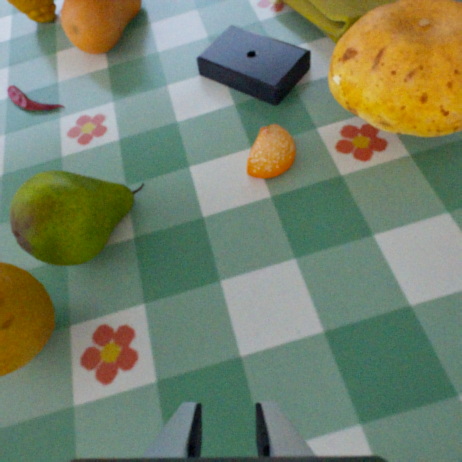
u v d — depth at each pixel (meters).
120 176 0.363
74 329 0.295
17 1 0.473
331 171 0.330
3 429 0.268
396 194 0.309
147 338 0.283
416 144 0.330
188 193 0.341
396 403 0.239
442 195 0.303
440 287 0.269
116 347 0.284
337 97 0.312
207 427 0.249
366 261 0.286
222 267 0.302
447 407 0.234
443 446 0.225
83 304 0.304
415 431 0.231
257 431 0.135
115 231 0.334
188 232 0.322
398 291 0.272
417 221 0.295
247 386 0.257
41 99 0.436
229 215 0.324
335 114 0.360
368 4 0.397
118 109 0.408
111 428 0.257
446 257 0.279
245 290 0.290
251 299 0.286
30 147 0.401
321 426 0.239
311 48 0.409
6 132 0.418
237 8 0.463
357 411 0.240
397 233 0.293
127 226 0.334
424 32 0.266
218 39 0.404
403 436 0.230
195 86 0.408
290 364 0.260
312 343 0.264
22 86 0.453
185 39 0.449
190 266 0.306
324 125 0.355
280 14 0.445
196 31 0.454
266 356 0.264
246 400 0.253
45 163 0.386
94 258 0.324
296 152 0.345
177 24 0.466
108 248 0.326
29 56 0.481
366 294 0.274
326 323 0.269
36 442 0.260
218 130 0.372
